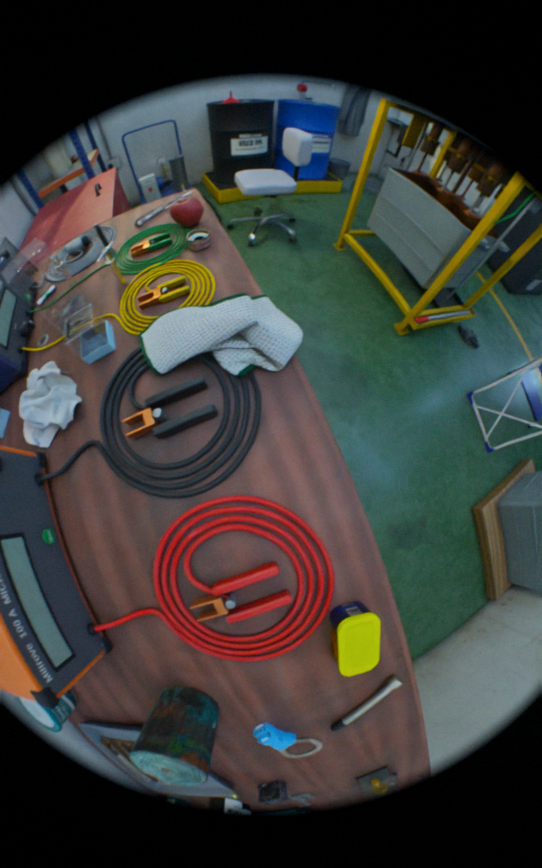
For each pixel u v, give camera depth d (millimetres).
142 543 291
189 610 277
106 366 331
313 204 1629
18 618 135
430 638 1057
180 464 303
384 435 1260
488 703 407
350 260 1484
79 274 369
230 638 266
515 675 437
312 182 1539
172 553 290
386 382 1314
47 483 297
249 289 360
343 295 1413
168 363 310
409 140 541
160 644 265
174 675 255
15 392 320
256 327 287
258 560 294
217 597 266
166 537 287
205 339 293
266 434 321
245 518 294
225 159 1203
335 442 322
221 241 383
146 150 1048
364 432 1259
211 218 399
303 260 1460
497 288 1602
